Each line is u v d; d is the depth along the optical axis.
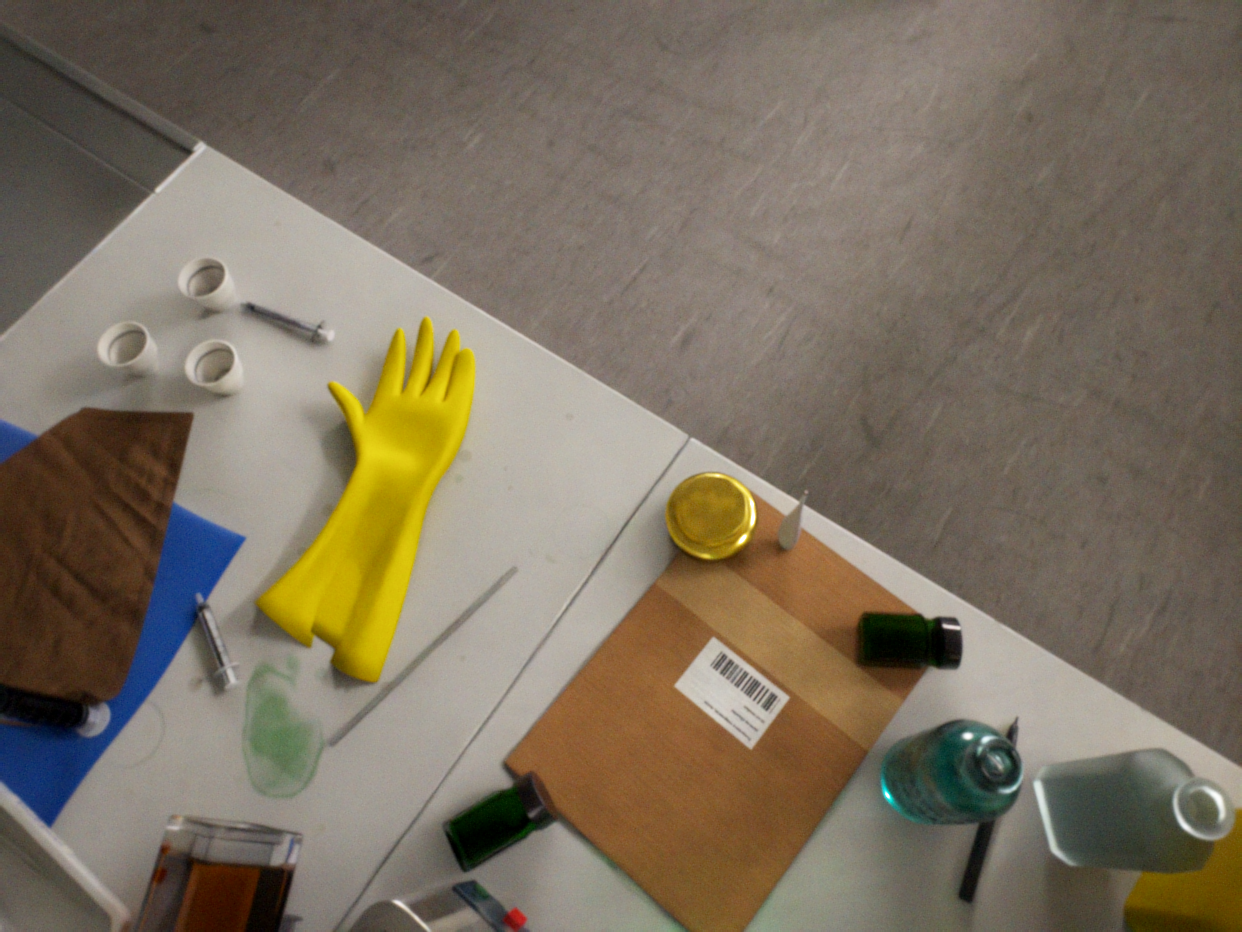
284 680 0.717
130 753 0.699
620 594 0.734
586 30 2.189
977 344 1.824
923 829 0.659
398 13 2.232
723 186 1.996
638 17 2.199
